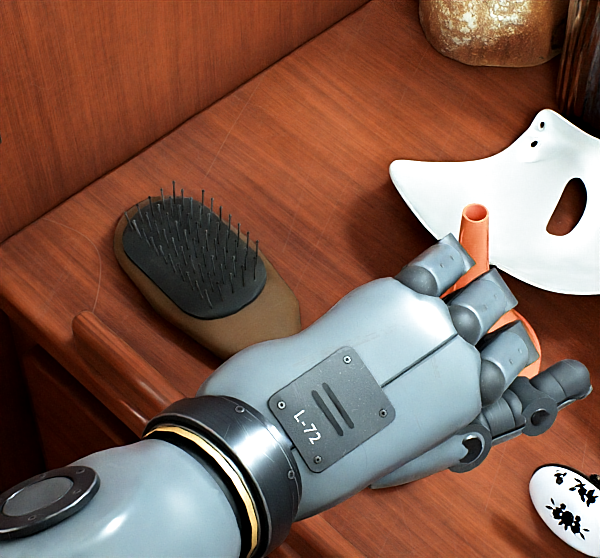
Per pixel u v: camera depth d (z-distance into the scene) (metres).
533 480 0.834
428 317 0.665
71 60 0.940
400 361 0.658
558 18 1.039
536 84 1.053
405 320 0.662
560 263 0.941
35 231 0.988
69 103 0.959
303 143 1.026
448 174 0.992
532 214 0.978
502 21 1.032
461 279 0.865
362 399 0.652
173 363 0.925
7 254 0.977
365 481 0.659
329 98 1.050
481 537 0.851
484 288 0.703
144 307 0.950
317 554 0.828
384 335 0.659
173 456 0.611
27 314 0.951
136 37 0.967
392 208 0.991
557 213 0.985
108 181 1.011
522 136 1.011
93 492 0.583
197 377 0.918
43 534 0.572
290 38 1.072
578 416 0.895
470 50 1.047
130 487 0.586
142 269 0.944
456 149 1.019
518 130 1.028
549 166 0.992
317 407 0.647
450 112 1.039
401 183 0.963
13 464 1.125
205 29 1.007
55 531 0.571
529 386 0.705
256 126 1.036
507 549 0.846
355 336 0.658
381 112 1.041
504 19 1.031
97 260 0.972
